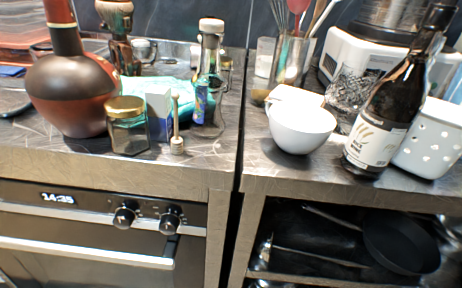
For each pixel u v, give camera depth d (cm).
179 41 82.0
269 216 72.8
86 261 80.1
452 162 37.7
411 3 51.1
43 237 55.0
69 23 33.4
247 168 39.4
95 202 45.9
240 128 102.5
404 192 38.3
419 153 39.1
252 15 77.2
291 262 61.3
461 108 38.7
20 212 49.6
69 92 33.8
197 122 44.1
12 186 45.1
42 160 40.0
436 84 57.2
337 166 42.0
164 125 41.2
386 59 54.8
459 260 64.1
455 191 39.4
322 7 48.2
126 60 59.3
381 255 59.8
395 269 59.5
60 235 53.9
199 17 78.6
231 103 58.9
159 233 50.3
